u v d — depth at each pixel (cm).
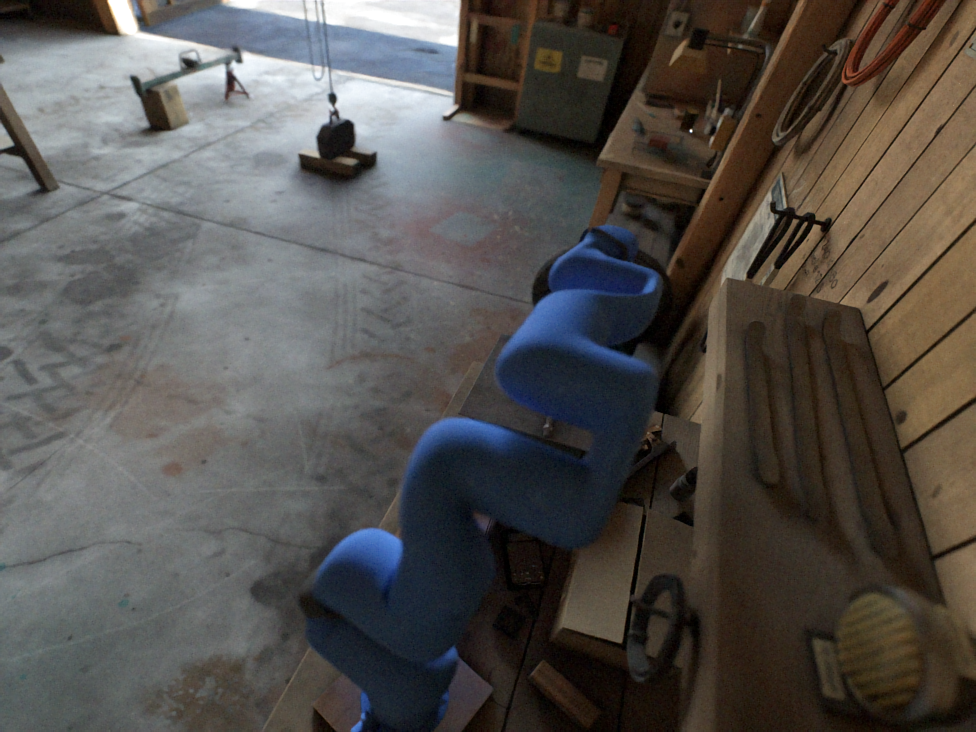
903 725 37.6
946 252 73.8
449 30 725.3
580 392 44.8
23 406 207.5
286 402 222.3
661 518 92.6
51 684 142.8
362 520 186.8
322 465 201.6
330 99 355.5
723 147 221.4
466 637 85.6
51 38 533.4
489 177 401.0
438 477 42.6
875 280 89.4
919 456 64.4
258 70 526.3
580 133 449.9
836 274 105.3
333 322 262.3
